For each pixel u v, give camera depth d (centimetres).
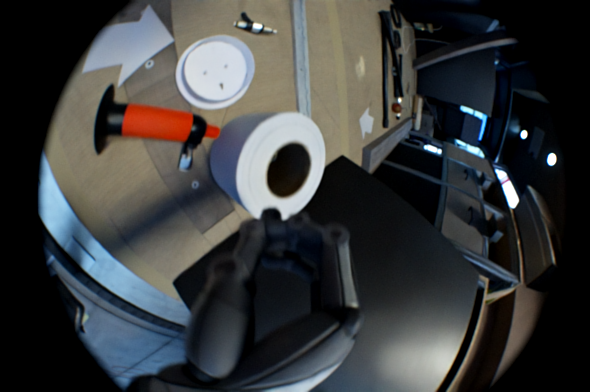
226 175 17.8
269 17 15.3
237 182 16.2
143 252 16.5
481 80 58.0
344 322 5.1
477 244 36.4
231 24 12.6
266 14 14.6
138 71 7.9
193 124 14.6
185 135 14.5
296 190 24.2
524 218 45.8
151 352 55.2
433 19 34.7
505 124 93.6
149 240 17.3
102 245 10.0
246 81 19.2
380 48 43.4
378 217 37.4
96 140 5.2
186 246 23.2
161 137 12.6
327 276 7.2
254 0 11.3
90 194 7.8
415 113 121.0
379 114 62.6
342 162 47.3
